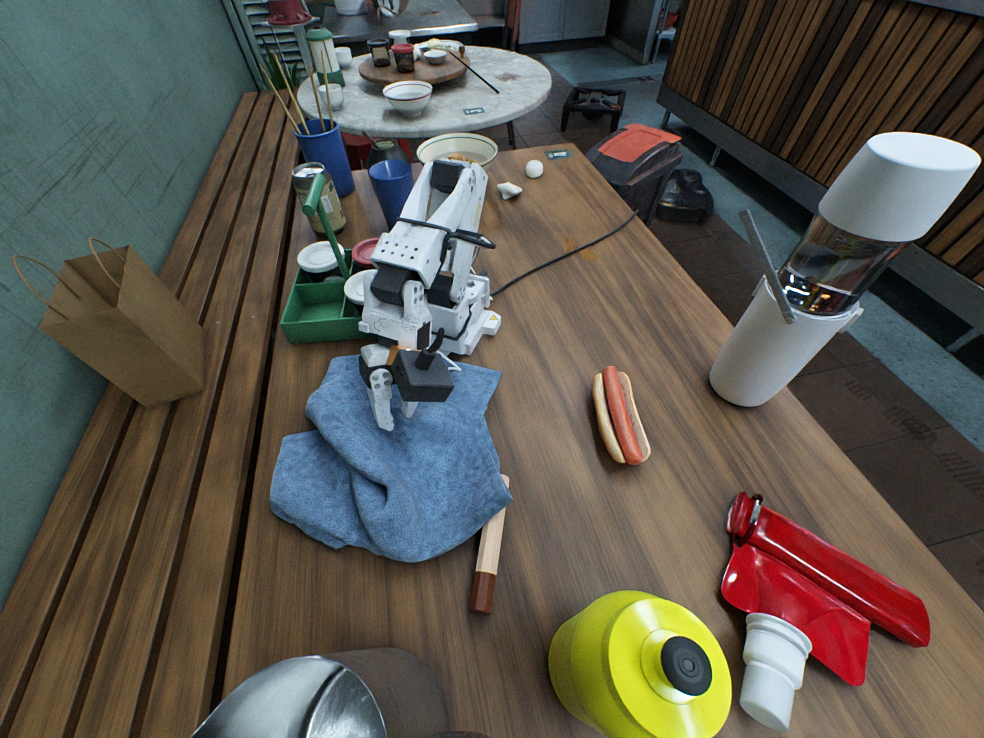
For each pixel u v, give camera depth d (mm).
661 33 3585
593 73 3629
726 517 404
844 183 304
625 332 569
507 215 773
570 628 254
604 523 404
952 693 315
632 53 3824
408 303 340
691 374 519
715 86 2216
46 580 662
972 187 1290
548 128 2879
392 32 1281
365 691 325
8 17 862
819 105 1700
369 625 354
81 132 1001
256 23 2455
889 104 1462
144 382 826
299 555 393
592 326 579
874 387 1395
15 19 878
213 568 666
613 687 176
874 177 284
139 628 616
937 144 284
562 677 257
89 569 671
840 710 310
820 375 1433
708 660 161
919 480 1183
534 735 306
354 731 310
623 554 385
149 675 589
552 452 455
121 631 614
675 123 2873
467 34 1821
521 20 3791
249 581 379
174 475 774
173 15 1586
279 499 400
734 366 450
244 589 375
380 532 356
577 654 210
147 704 576
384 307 365
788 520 382
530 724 310
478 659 337
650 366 529
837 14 1569
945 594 357
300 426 486
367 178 885
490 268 670
